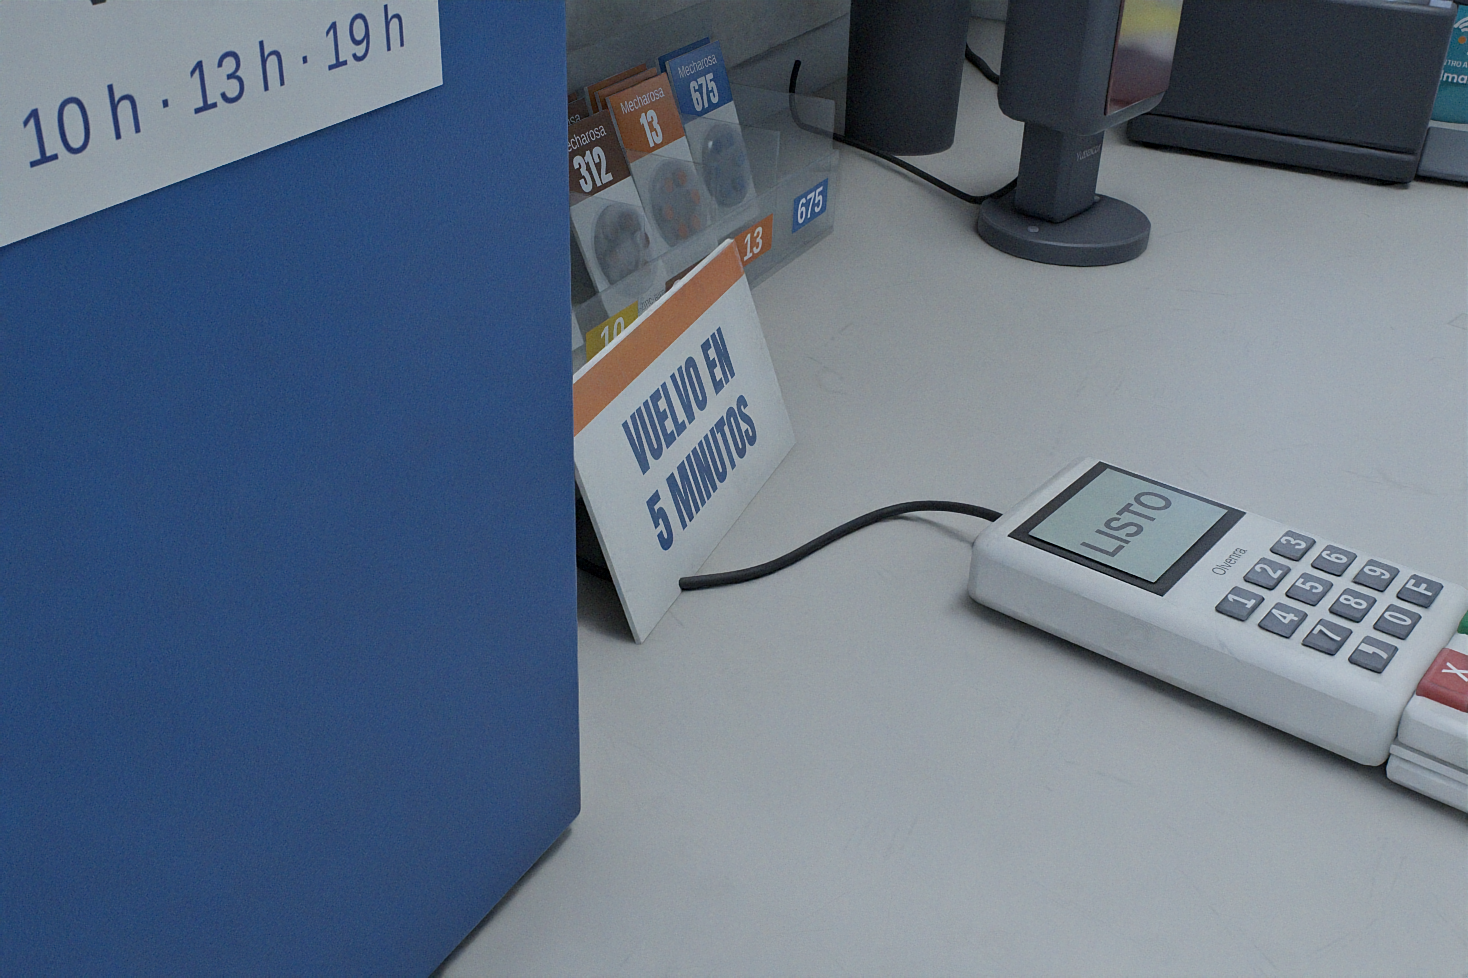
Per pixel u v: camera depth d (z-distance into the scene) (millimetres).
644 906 401
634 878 410
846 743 461
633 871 412
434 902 362
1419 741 438
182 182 237
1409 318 756
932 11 906
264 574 278
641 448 513
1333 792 450
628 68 749
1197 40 934
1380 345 727
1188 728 473
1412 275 806
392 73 273
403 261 290
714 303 571
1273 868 421
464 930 379
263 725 289
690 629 509
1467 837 435
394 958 353
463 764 358
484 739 363
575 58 707
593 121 696
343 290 277
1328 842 431
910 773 450
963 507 557
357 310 282
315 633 296
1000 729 469
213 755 278
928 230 839
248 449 266
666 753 454
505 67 303
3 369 217
